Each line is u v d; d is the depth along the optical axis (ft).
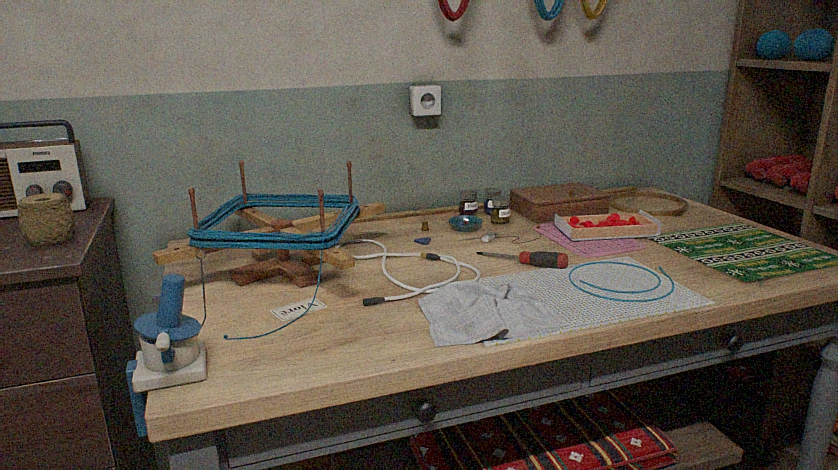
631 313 3.443
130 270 4.744
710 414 6.774
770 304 3.673
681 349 3.708
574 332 3.257
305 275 3.871
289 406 2.785
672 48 5.803
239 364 2.985
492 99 5.339
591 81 5.612
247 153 4.778
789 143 6.369
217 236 3.633
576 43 5.447
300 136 4.877
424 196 5.398
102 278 3.967
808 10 5.935
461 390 3.241
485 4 5.064
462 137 5.352
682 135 6.149
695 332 3.705
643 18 5.599
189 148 4.627
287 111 4.786
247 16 4.487
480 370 3.088
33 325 3.277
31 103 4.195
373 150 5.116
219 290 3.841
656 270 4.066
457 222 5.075
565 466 3.845
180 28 4.366
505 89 5.352
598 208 5.238
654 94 5.889
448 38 5.049
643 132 5.978
